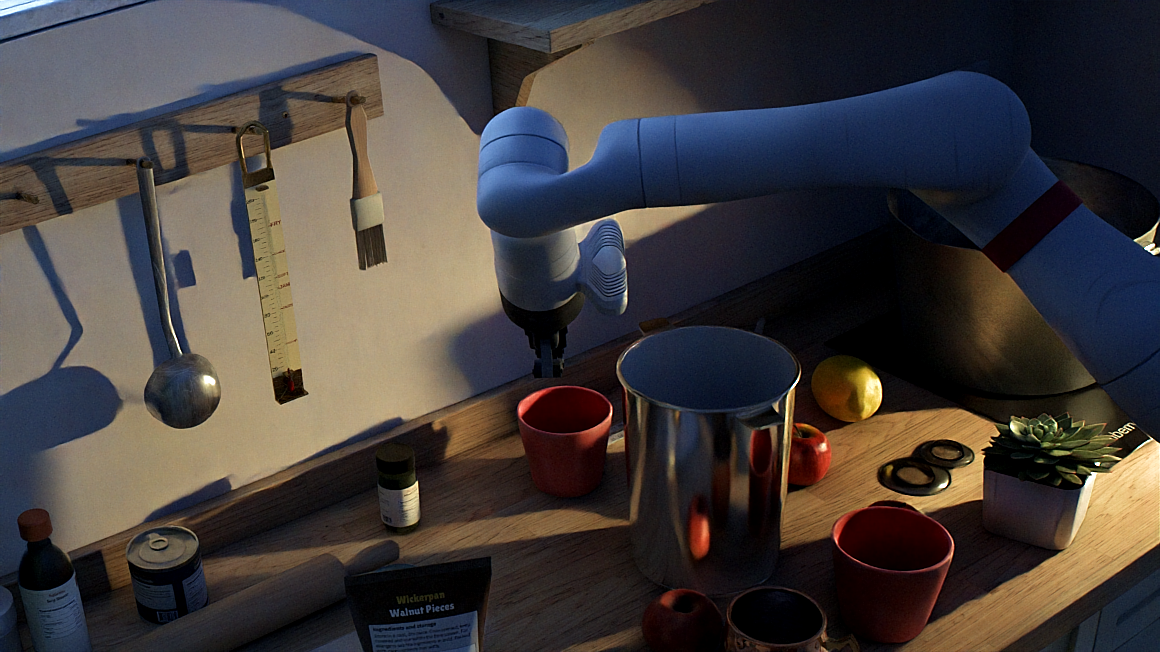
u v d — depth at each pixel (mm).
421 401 1580
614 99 1548
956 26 1713
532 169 1000
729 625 1103
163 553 1411
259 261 1386
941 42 1711
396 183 1482
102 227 1383
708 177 939
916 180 856
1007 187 881
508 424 1609
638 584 1304
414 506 1458
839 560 1144
